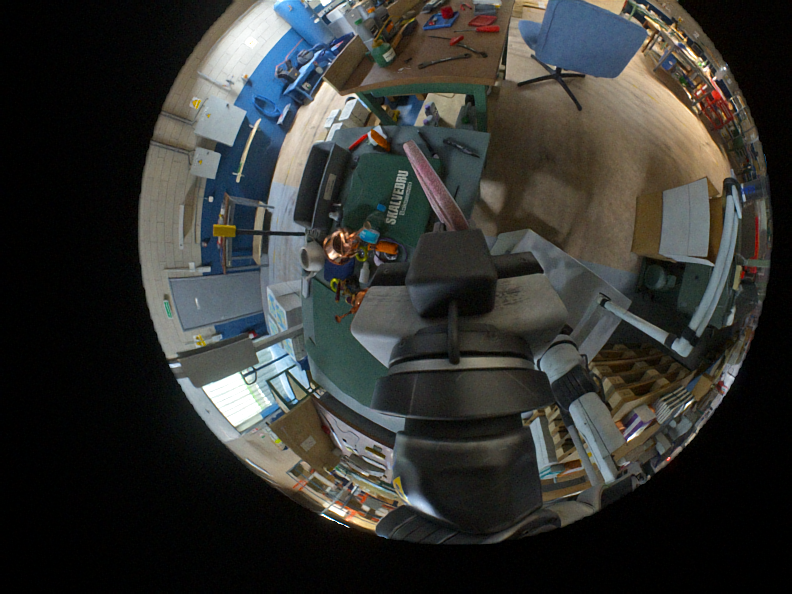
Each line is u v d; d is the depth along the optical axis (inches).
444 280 2.03
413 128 20.96
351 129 23.25
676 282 25.79
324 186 19.57
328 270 22.27
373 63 19.26
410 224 18.64
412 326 2.23
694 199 15.09
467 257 2.37
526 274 3.08
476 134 19.37
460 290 2.07
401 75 17.70
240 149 45.56
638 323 6.33
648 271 34.70
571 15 12.75
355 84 19.43
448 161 19.79
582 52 21.85
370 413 20.40
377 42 14.20
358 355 20.79
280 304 34.67
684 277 21.03
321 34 45.62
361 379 20.64
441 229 6.10
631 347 35.20
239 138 41.91
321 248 21.62
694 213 15.21
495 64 15.41
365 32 13.74
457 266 2.21
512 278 2.99
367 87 19.48
